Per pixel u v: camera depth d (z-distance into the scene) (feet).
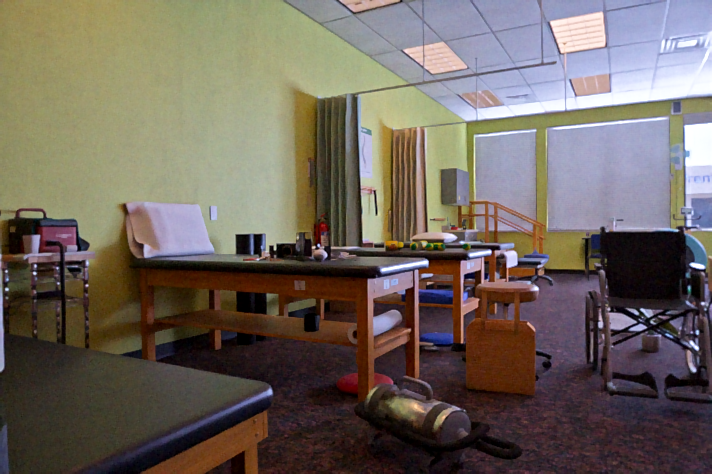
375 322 8.957
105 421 3.738
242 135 14.509
